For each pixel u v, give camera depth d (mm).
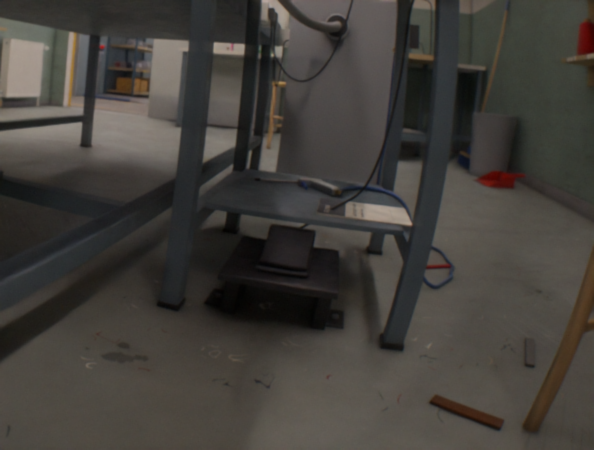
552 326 610
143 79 9680
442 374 566
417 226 679
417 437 430
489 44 3072
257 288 997
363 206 945
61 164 2306
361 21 1730
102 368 671
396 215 865
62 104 5698
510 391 462
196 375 656
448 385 531
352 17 1748
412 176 2430
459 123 3606
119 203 968
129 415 553
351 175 1744
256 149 2413
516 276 900
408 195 1940
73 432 510
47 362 676
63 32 5700
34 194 1047
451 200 1817
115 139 3326
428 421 457
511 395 451
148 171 2299
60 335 766
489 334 655
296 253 799
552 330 595
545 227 1277
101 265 1108
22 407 553
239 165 1400
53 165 2265
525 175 2121
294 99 1865
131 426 528
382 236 1184
